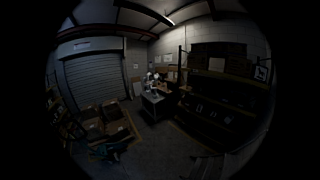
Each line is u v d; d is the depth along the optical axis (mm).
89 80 1465
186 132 1189
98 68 1631
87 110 795
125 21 1023
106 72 1886
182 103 1382
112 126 890
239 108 446
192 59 954
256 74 238
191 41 1231
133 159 609
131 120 1542
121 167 406
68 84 831
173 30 1476
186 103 1290
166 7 711
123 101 2480
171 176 357
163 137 1114
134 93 2913
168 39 1729
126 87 2700
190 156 639
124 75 2494
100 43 1208
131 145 871
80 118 1022
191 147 822
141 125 1417
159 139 1068
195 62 928
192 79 1284
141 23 1255
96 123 778
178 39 1475
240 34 374
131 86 2869
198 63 891
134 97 2880
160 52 2179
